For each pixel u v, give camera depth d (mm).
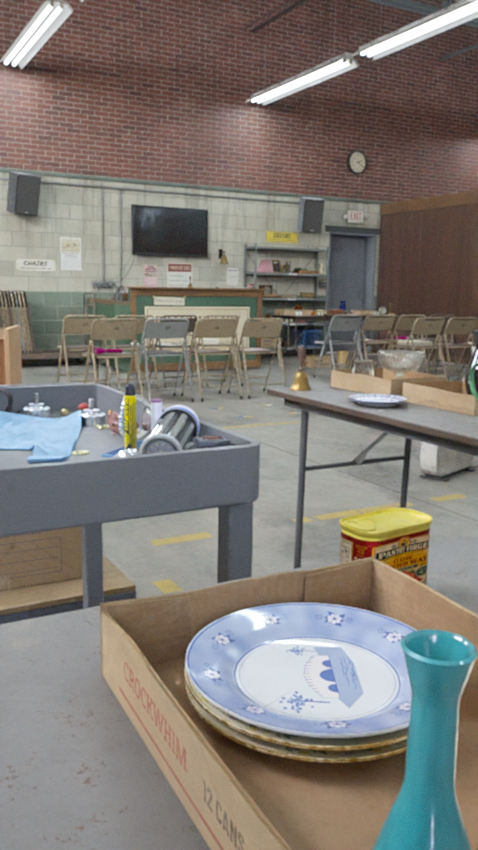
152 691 498
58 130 10334
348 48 12300
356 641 621
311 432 5732
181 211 11286
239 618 636
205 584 2730
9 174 9872
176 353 7198
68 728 543
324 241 12678
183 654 641
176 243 11331
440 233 11895
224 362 10159
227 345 8447
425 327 8571
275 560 2985
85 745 523
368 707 526
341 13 12129
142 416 1358
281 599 680
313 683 558
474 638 599
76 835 436
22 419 1468
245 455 1005
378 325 9375
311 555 3048
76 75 10330
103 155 10682
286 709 522
